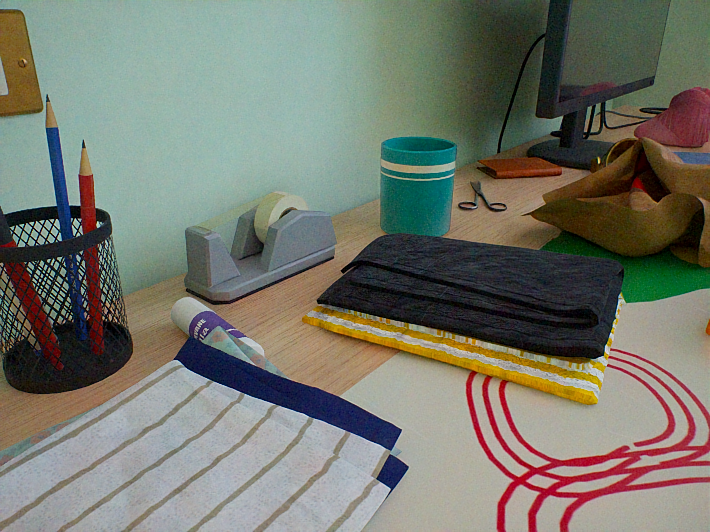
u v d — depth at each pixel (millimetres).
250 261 524
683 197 516
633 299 483
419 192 590
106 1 453
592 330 380
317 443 302
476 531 264
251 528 250
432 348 396
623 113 1452
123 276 527
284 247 507
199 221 580
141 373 382
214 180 582
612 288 443
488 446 316
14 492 264
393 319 420
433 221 606
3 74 404
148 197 527
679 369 387
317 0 632
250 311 464
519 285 435
